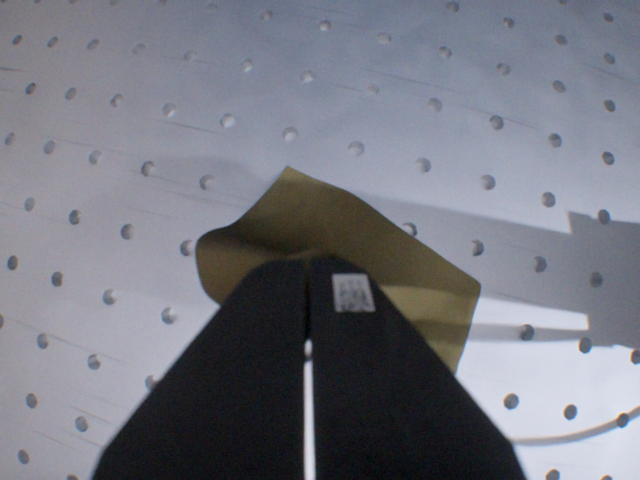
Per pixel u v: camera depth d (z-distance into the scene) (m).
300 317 0.081
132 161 0.267
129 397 0.244
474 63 0.274
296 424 0.058
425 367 0.070
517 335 0.246
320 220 0.239
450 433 0.057
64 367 0.247
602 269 0.251
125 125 0.271
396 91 0.271
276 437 0.056
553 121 0.267
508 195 0.259
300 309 0.083
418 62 0.274
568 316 0.247
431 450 0.054
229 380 0.066
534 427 0.237
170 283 0.255
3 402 0.244
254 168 0.265
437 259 0.253
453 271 0.250
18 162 0.270
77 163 0.268
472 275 0.252
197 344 0.073
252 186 0.263
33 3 0.293
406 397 0.063
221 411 0.060
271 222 0.241
